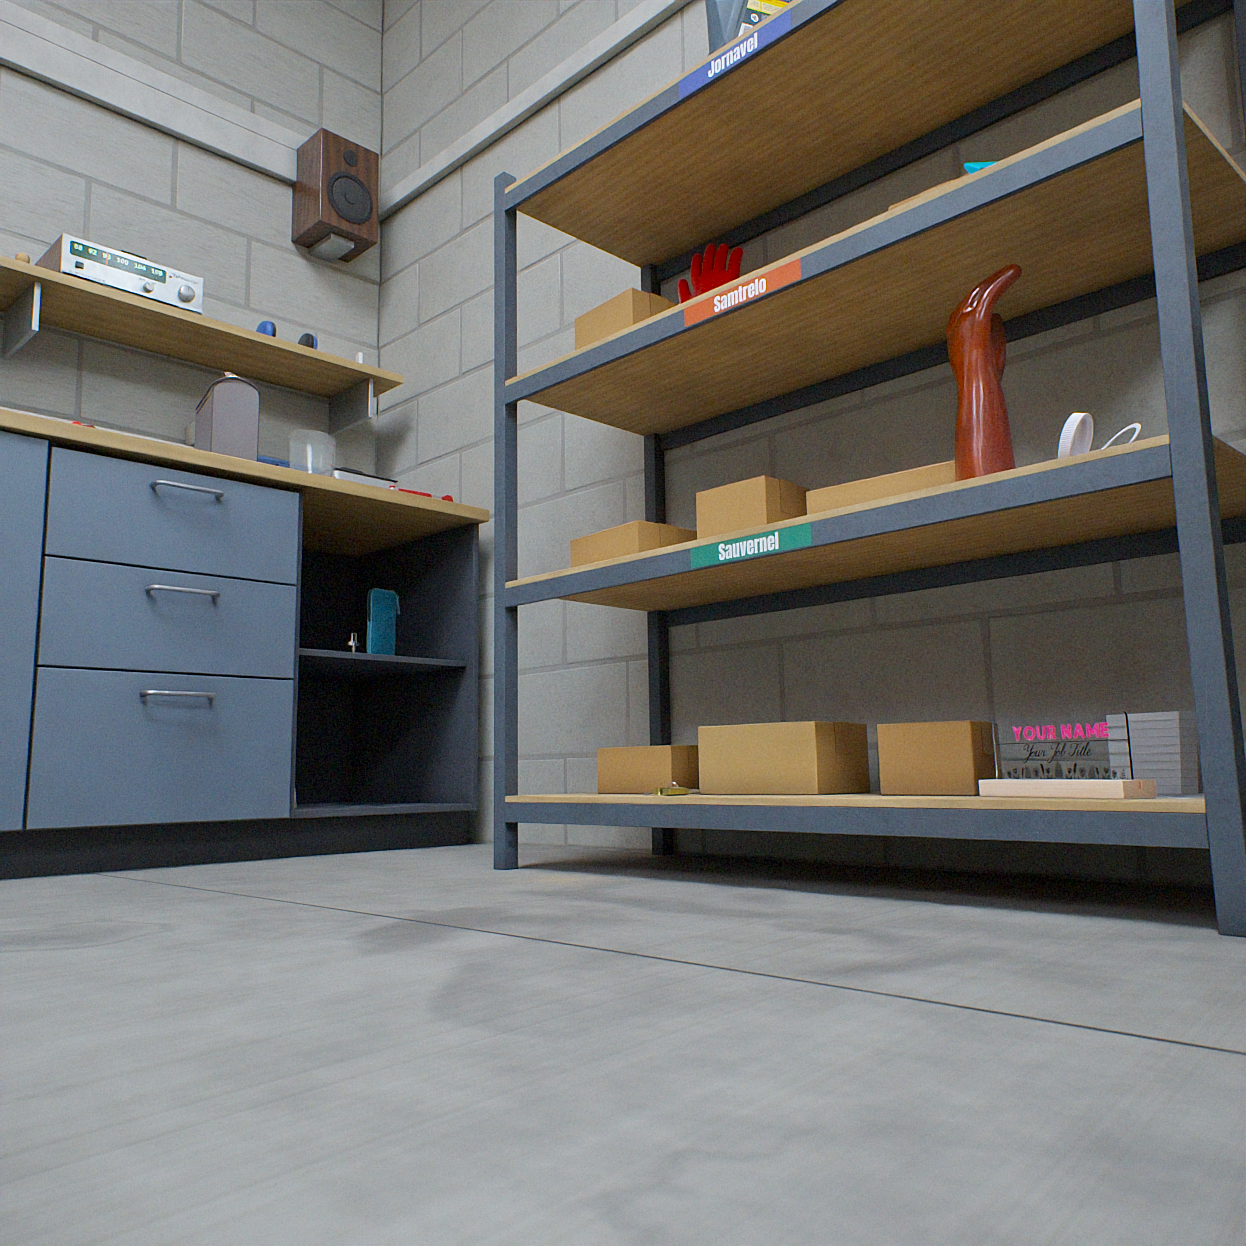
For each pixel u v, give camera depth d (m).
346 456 3.352
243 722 2.346
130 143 2.991
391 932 1.235
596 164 2.126
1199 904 1.408
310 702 3.150
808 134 2.040
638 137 2.040
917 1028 0.742
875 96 1.932
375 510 2.743
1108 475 1.277
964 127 1.988
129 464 2.240
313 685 3.163
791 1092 0.597
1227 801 1.156
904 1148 0.508
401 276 3.427
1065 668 1.774
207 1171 0.494
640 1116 0.559
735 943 1.116
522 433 2.896
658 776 1.970
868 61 1.838
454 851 2.558
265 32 3.333
